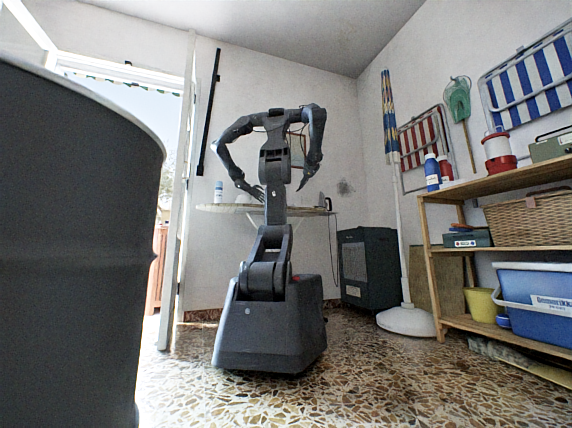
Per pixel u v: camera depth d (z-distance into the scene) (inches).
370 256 75.78
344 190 99.65
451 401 31.49
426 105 77.71
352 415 28.96
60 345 10.59
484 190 53.61
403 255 66.12
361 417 28.59
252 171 87.46
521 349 46.02
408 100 84.94
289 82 102.34
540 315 39.18
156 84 90.35
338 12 84.20
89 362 11.67
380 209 94.74
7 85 10.24
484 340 48.16
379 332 58.99
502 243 44.89
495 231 45.96
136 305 15.29
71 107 11.93
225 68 93.13
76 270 11.36
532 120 51.95
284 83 101.31
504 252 55.17
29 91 10.73
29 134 10.53
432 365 41.55
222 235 78.80
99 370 12.15
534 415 28.66
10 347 9.27
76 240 11.51
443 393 33.29
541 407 30.11
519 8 55.52
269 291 41.67
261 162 58.63
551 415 28.63
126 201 14.35
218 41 94.75
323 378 37.58
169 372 39.95
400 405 30.77
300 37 93.81
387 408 30.20
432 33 77.35
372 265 75.29
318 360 43.90
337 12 84.20
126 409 14.34
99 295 12.35
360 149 107.71
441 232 69.99
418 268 74.06
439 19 75.26
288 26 89.22
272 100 97.32
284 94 100.04
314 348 40.12
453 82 69.53
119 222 13.77
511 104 53.27
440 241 70.10
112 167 13.52
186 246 74.43
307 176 64.93
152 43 85.20
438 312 53.47
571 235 36.54
